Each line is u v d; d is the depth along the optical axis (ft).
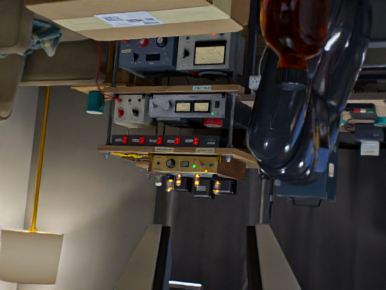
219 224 10.448
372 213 9.407
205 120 9.099
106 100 11.661
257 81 8.357
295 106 4.775
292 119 4.785
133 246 11.254
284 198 10.047
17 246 10.974
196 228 10.680
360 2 5.895
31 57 10.812
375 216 9.391
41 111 12.458
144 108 9.422
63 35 9.975
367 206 9.464
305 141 5.080
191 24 3.022
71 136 12.096
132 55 9.610
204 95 9.041
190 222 10.678
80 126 12.045
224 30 3.069
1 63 10.239
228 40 9.005
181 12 2.867
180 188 9.627
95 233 11.600
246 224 10.405
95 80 10.317
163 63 9.374
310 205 9.279
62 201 11.980
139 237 11.230
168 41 9.393
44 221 12.083
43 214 12.113
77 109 12.124
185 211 10.669
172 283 8.618
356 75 6.048
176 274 10.560
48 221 12.046
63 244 11.843
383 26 10.011
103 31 3.239
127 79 10.439
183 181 9.621
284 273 0.476
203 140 8.908
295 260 9.992
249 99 8.380
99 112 11.111
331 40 5.522
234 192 9.381
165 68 9.540
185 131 11.148
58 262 11.380
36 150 12.380
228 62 8.965
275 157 4.885
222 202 10.497
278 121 4.743
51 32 9.514
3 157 11.786
